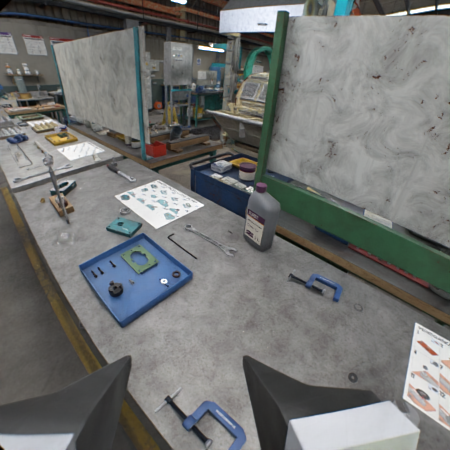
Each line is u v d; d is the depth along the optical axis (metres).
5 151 1.506
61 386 1.066
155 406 0.416
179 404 0.425
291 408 0.067
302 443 0.052
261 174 0.944
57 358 1.176
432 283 0.658
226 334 0.571
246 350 0.540
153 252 0.782
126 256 0.741
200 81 5.783
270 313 0.633
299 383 0.084
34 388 1.038
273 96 0.769
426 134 0.548
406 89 0.536
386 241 0.716
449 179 0.552
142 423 0.991
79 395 0.066
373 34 0.528
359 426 0.057
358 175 0.723
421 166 0.587
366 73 0.580
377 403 0.065
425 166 0.580
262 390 0.085
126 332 0.542
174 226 0.917
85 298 0.604
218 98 5.905
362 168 0.706
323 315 0.636
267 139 0.862
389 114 0.589
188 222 0.947
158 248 0.787
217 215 1.006
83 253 0.745
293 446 0.056
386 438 0.053
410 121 0.561
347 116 0.668
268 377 0.091
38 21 4.568
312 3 2.400
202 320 0.598
